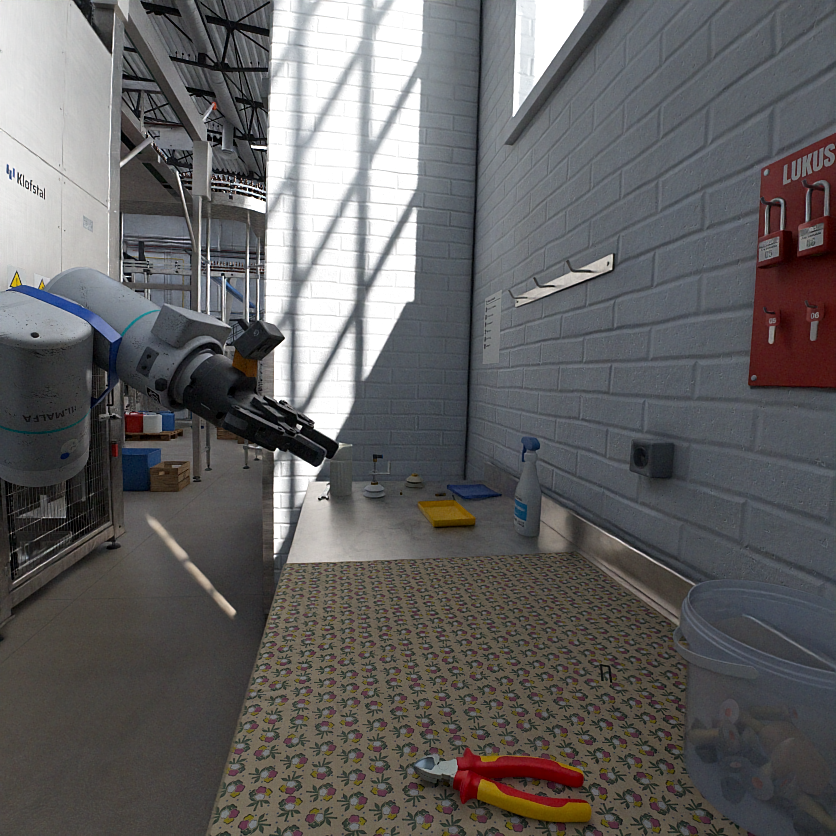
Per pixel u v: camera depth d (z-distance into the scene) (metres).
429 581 0.917
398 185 2.073
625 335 1.000
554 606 0.825
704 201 0.773
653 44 0.895
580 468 1.182
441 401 2.198
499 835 0.390
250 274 9.567
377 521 1.299
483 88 2.043
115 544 3.229
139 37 3.339
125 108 3.831
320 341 2.074
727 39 0.711
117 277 3.115
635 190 0.964
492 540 1.170
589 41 1.131
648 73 0.913
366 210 2.058
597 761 0.475
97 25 2.829
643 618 0.784
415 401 2.176
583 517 1.128
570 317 1.246
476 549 1.104
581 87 1.184
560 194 1.306
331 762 0.467
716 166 0.745
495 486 1.746
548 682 0.609
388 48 2.009
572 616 0.789
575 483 1.206
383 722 0.528
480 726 0.526
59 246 2.433
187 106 4.434
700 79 0.774
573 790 0.438
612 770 0.463
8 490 2.108
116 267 3.095
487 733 0.515
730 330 0.721
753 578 0.668
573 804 0.405
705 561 0.763
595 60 1.113
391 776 0.452
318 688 0.584
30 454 0.458
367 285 2.089
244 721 0.519
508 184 1.724
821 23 0.556
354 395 2.123
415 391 2.172
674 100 0.840
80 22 2.473
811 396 0.587
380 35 1.997
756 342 0.664
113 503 3.124
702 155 0.775
